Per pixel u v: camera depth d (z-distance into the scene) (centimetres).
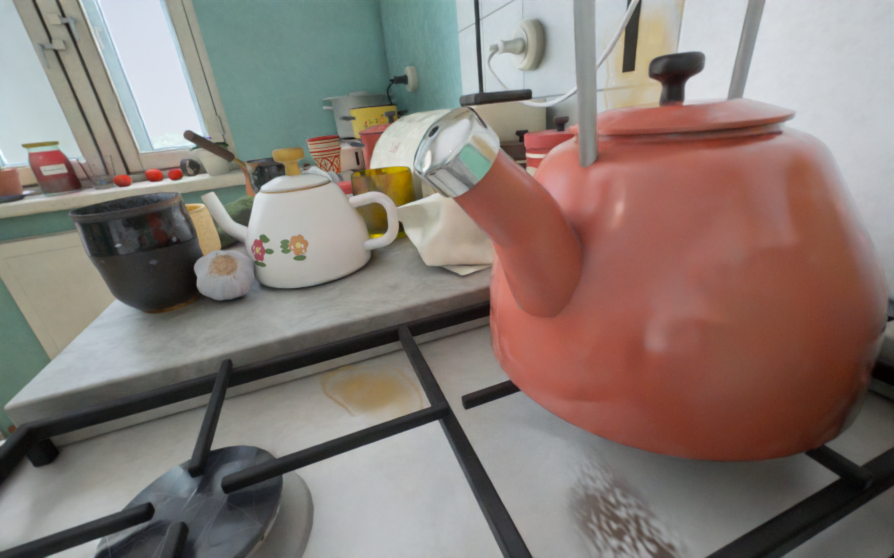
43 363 142.0
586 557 16.5
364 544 17.9
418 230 41.0
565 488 19.6
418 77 117.3
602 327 15.7
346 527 18.7
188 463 20.0
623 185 15.8
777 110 15.9
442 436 23.4
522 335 19.2
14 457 21.9
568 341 16.8
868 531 16.4
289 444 24.0
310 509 19.6
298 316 32.1
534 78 61.9
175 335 31.1
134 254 31.8
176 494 18.1
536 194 14.6
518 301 18.0
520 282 16.7
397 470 21.5
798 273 13.8
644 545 16.7
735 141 15.1
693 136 15.6
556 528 17.8
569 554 16.7
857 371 14.8
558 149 20.2
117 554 15.8
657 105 17.6
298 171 38.5
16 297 131.0
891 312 23.8
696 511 17.9
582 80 15.7
